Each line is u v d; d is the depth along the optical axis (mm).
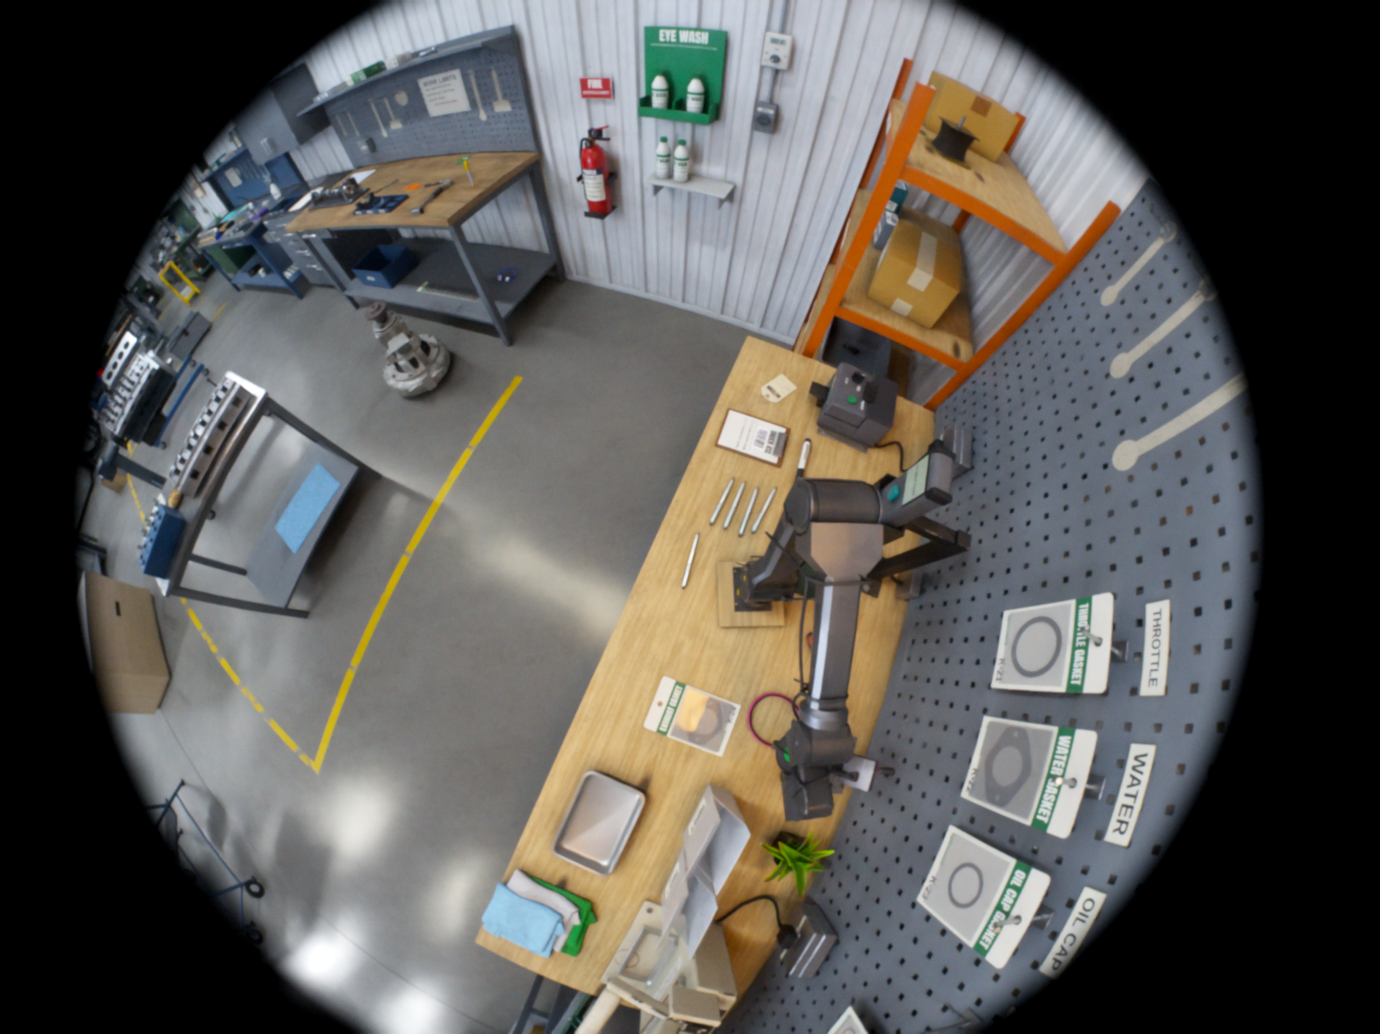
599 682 704
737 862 592
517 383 2006
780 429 885
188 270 2893
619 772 650
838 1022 234
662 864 591
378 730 1410
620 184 1554
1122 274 290
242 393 944
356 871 1153
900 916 334
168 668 1341
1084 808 201
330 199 1442
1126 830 139
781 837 590
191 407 2068
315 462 1650
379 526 1727
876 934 346
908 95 738
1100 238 356
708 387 2006
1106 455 333
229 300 2599
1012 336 608
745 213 1496
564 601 1631
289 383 2067
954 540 499
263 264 2442
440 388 2003
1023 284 644
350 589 1618
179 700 1294
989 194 470
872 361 1244
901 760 537
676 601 757
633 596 759
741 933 537
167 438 1969
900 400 932
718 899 565
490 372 2036
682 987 354
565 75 1036
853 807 588
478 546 1704
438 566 1669
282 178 1654
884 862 433
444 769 1376
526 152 1442
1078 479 380
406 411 1954
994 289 771
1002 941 164
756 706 693
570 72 1023
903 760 534
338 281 2005
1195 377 181
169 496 843
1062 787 219
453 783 1359
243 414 981
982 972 168
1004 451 573
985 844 267
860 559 346
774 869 586
